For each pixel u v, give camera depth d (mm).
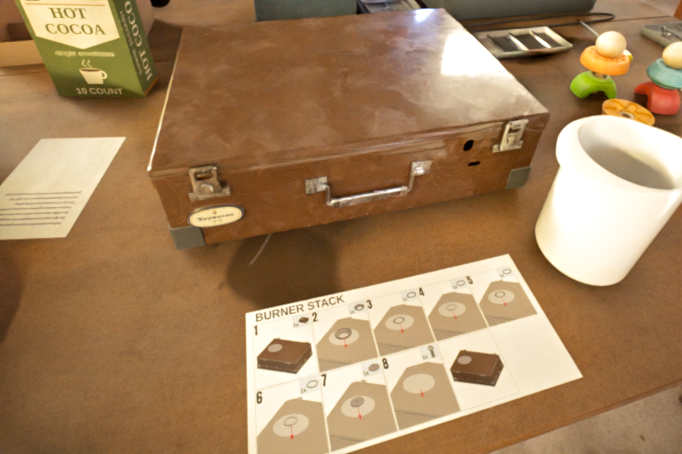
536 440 989
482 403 345
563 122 682
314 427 328
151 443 315
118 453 309
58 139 603
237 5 1046
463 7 989
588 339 393
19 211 493
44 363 358
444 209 522
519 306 418
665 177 407
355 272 445
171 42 869
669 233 500
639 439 996
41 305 400
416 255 465
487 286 435
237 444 317
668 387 368
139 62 679
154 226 483
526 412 341
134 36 661
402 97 495
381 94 499
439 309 413
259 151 408
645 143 422
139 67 679
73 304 403
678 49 668
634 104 697
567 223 411
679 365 375
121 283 423
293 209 460
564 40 905
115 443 314
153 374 355
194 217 425
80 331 382
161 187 393
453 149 471
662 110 704
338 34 631
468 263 458
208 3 1052
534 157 608
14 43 748
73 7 603
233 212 436
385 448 319
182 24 944
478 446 321
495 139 480
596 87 728
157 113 665
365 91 503
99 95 694
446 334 392
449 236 488
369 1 1067
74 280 423
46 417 326
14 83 721
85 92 690
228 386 350
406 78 532
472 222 506
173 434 321
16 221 481
